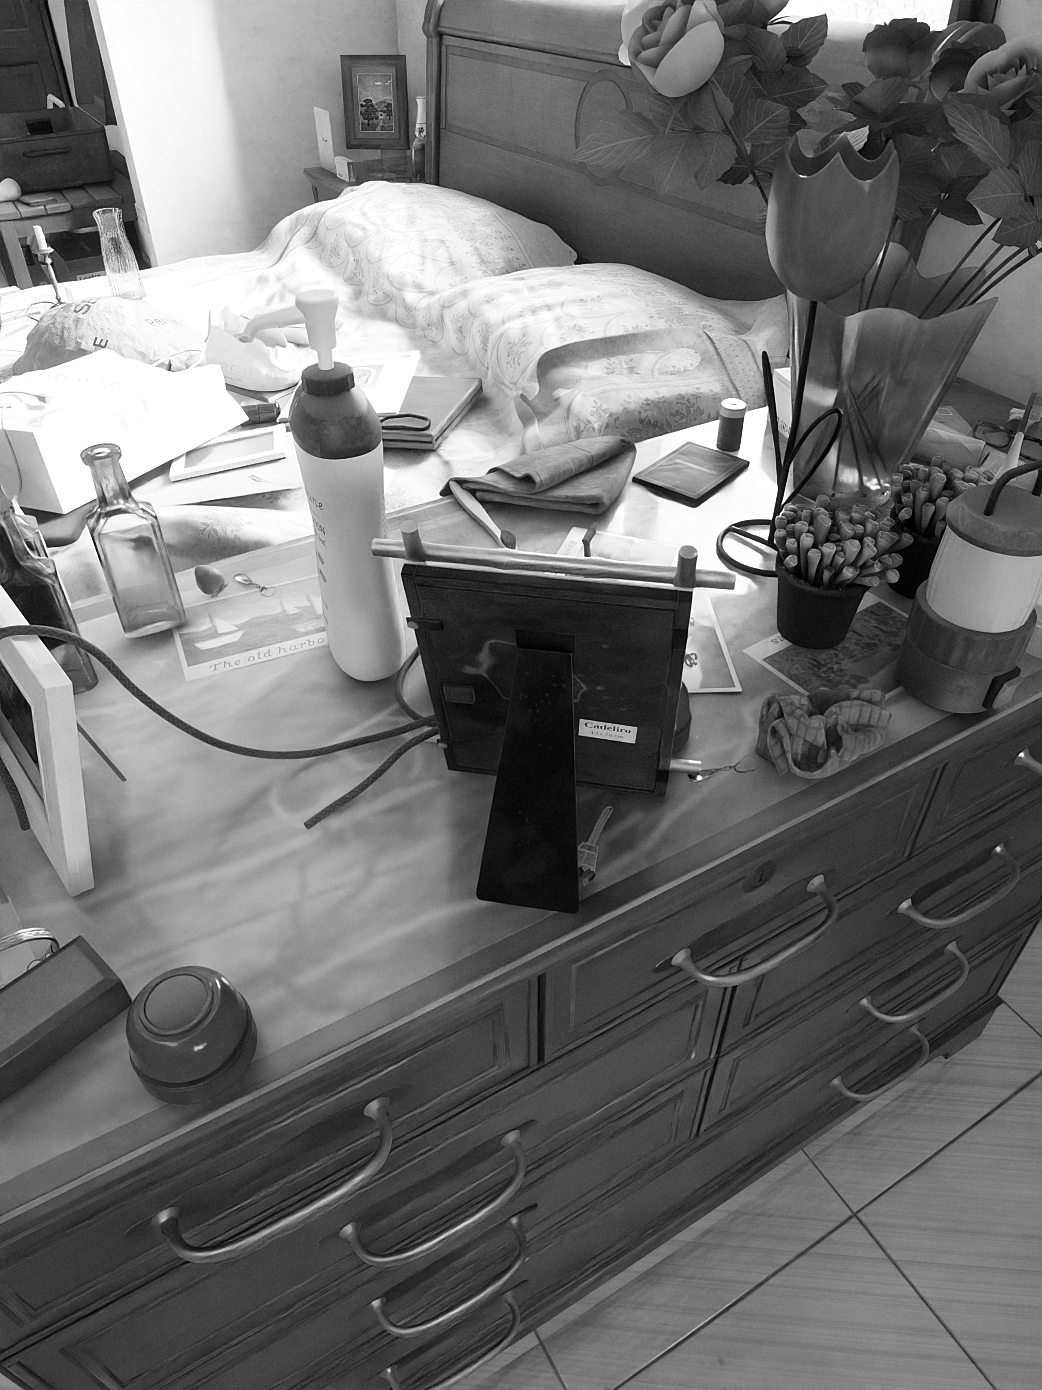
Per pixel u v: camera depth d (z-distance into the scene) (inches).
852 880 29.58
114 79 110.32
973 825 32.25
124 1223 19.72
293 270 89.98
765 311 63.40
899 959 36.69
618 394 60.02
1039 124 31.69
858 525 26.83
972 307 65.16
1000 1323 41.07
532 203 95.34
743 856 23.28
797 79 31.22
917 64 33.46
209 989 17.88
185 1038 17.22
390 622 26.75
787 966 30.92
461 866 22.84
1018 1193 45.34
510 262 86.47
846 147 26.28
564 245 89.62
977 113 25.98
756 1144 41.54
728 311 70.09
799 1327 41.15
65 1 134.54
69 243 135.78
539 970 21.07
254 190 124.69
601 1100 29.27
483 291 73.46
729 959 27.86
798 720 24.01
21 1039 17.89
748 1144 40.86
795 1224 44.51
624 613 18.35
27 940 18.82
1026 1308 41.49
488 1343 37.67
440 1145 25.18
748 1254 43.52
